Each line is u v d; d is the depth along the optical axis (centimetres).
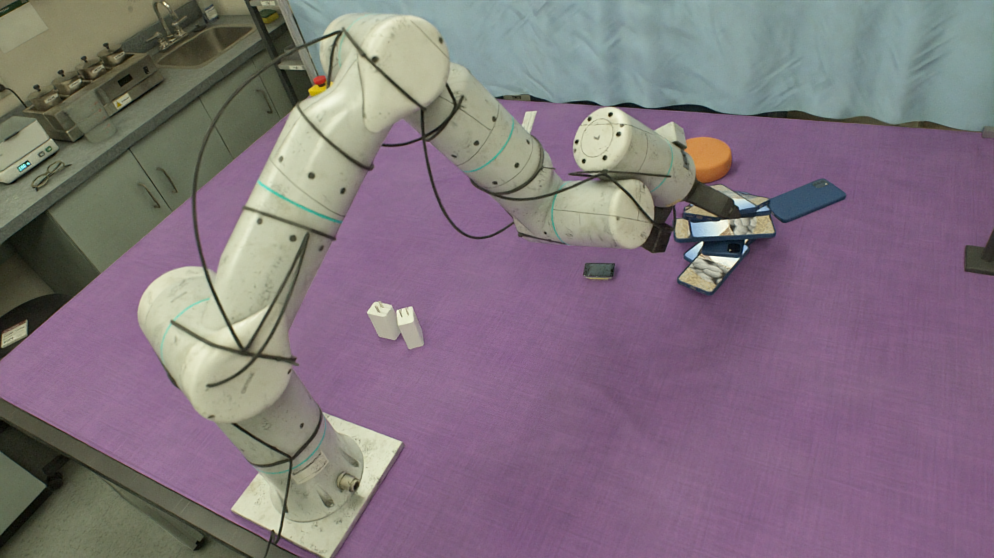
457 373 114.7
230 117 256.8
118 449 118.3
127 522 212.9
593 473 95.6
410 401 112.4
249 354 68.8
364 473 102.3
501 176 87.7
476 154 84.5
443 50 69.1
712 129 152.2
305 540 95.9
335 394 117.1
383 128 69.8
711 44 147.5
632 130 87.1
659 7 146.3
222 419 71.0
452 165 164.2
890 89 135.8
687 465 93.4
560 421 103.2
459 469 100.7
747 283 115.8
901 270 110.6
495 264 133.6
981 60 123.5
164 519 186.3
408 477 101.6
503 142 84.9
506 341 117.8
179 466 112.5
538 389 108.6
